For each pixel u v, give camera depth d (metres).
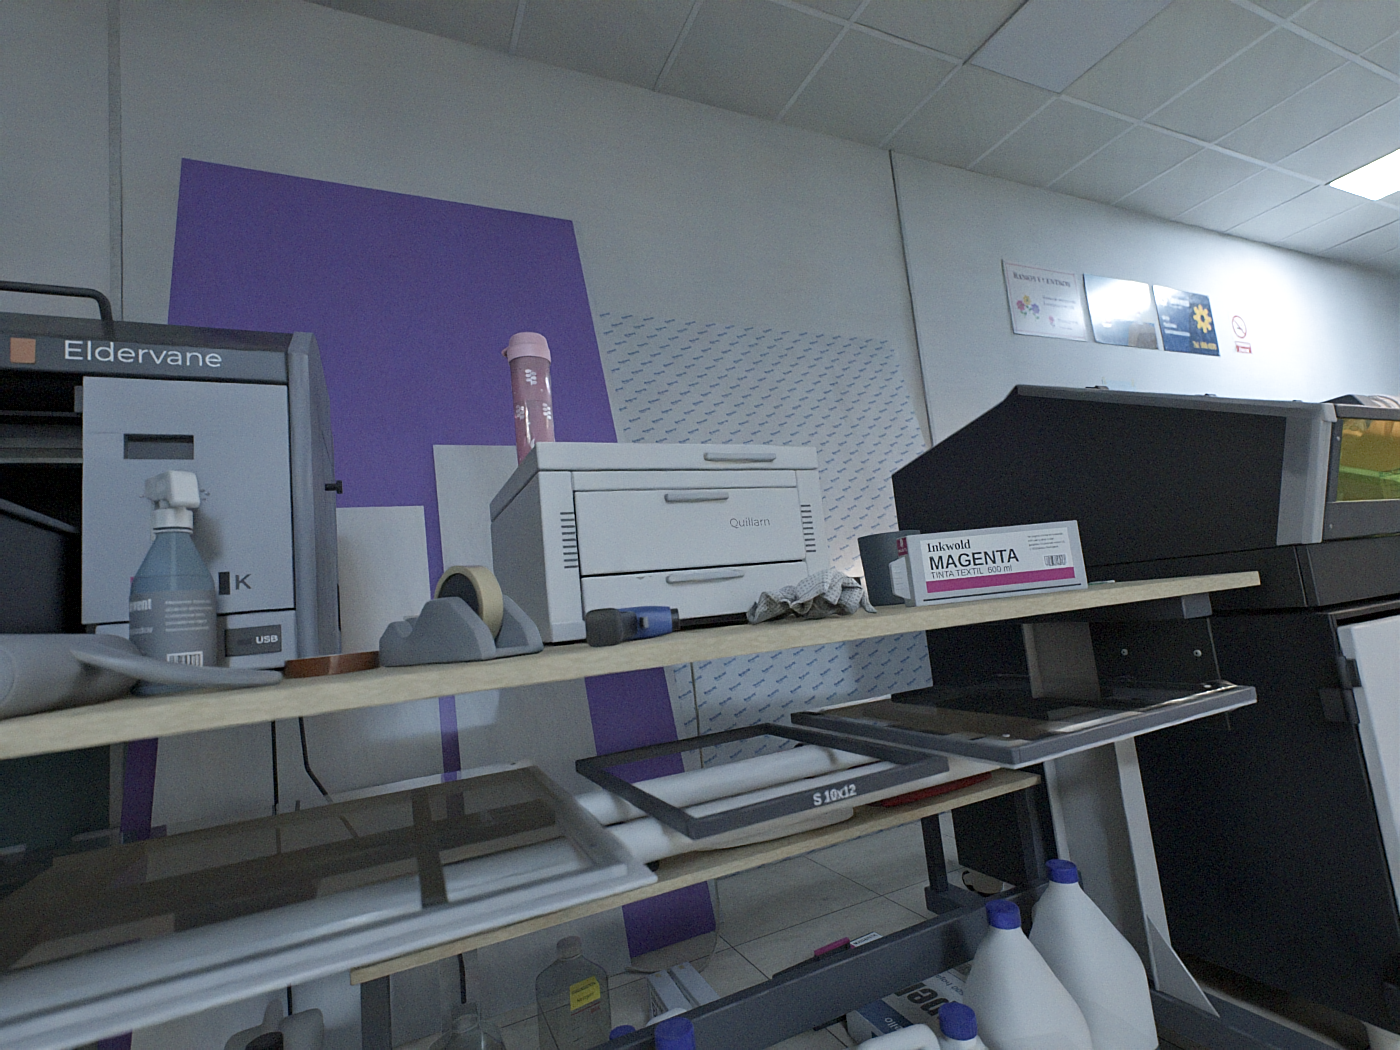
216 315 1.918
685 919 1.690
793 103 3.043
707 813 0.620
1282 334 4.818
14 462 1.013
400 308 2.155
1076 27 2.774
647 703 1.894
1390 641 1.077
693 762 2.116
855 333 3.159
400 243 2.266
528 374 1.128
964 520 1.683
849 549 2.671
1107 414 1.347
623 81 2.821
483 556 1.886
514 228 2.488
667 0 2.473
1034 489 1.501
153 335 0.829
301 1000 1.338
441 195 2.436
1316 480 1.056
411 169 2.405
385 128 2.389
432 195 2.422
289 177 2.214
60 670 0.540
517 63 2.641
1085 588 1.046
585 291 2.484
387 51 2.433
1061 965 0.987
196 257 1.972
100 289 1.975
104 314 0.876
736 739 0.918
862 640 2.535
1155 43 2.922
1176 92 3.239
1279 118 3.518
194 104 2.149
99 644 0.593
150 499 0.735
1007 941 0.916
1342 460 1.772
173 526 0.712
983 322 3.538
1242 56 3.056
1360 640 1.040
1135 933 1.158
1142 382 4.040
